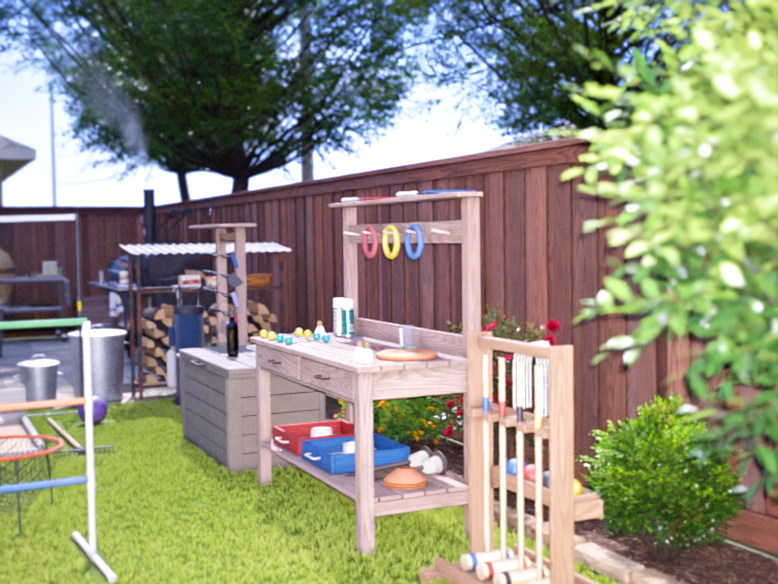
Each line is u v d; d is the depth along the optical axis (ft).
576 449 18.216
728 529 14.710
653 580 12.255
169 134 57.584
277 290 32.913
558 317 18.498
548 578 11.962
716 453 13.815
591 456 17.716
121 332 28.336
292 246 31.470
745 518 14.397
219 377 19.838
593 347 17.565
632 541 13.319
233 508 16.608
